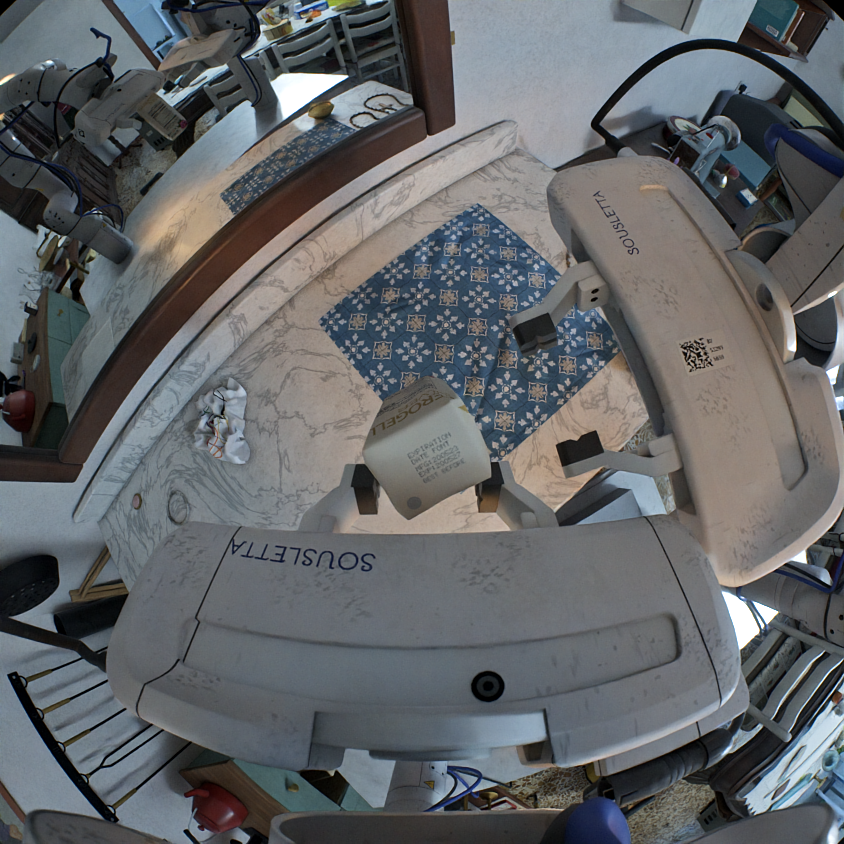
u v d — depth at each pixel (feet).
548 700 0.183
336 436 1.447
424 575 0.288
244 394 1.524
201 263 1.009
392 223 1.554
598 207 0.363
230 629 0.239
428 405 0.384
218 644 0.224
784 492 0.234
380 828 0.171
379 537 0.329
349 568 0.294
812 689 1.056
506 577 0.281
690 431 0.302
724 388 0.284
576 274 0.397
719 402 0.286
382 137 1.022
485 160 1.497
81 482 1.343
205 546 0.306
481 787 1.341
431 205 1.544
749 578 0.239
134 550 1.529
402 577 0.287
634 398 1.311
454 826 0.177
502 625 0.242
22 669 0.997
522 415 1.362
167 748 1.794
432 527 1.354
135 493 1.568
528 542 0.312
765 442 0.254
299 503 1.432
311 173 1.003
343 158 1.019
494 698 0.195
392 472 0.383
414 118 1.007
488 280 1.450
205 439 1.506
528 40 0.838
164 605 0.236
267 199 0.999
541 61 0.998
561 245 1.435
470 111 1.201
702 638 0.190
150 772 1.382
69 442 1.022
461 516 1.346
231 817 1.281
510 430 1.360
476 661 0.224
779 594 0.890
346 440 1.440
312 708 0.182
